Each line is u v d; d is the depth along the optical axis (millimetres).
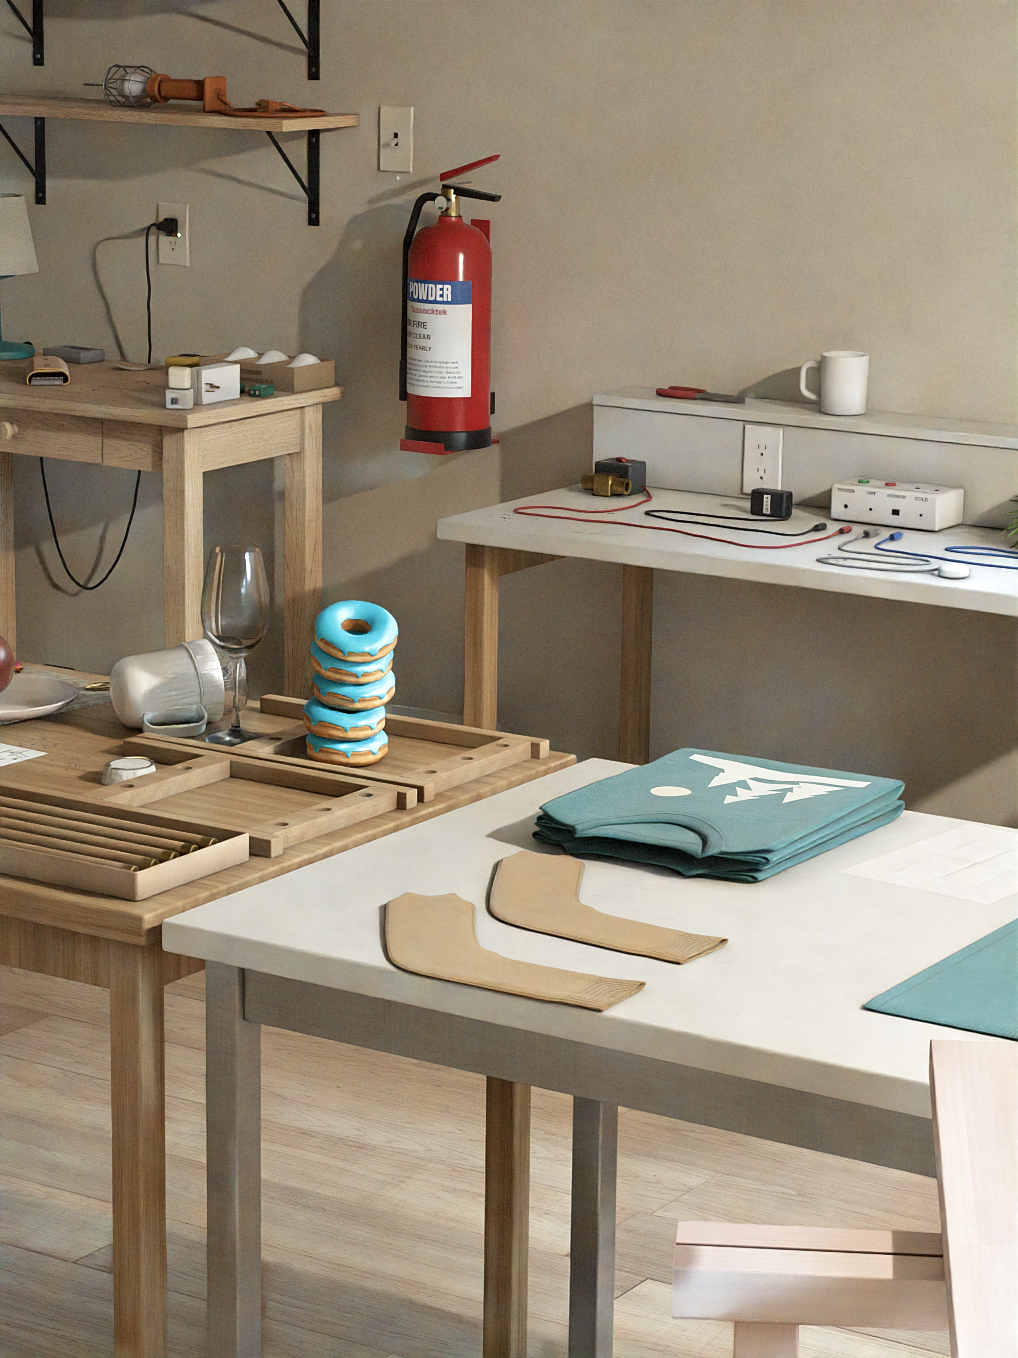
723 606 5986
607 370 6028
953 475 5548
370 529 6363
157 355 6560
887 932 3377
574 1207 4072
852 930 3382
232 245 6419
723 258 5865
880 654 5836
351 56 6201
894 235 5685
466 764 3917
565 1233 4633
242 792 3861
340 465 6374
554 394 6095
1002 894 3510
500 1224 4135
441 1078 5227
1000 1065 2780
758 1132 3101
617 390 5926
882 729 5860
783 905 3462
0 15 6620
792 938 3354
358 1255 4548
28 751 4026
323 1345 4267
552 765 4009
